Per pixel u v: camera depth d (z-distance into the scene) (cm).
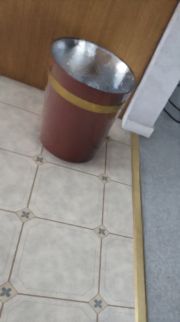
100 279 80.0
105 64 95.7
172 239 100.5
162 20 97.6
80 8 93.9
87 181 98.7
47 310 69.3
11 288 68.6
